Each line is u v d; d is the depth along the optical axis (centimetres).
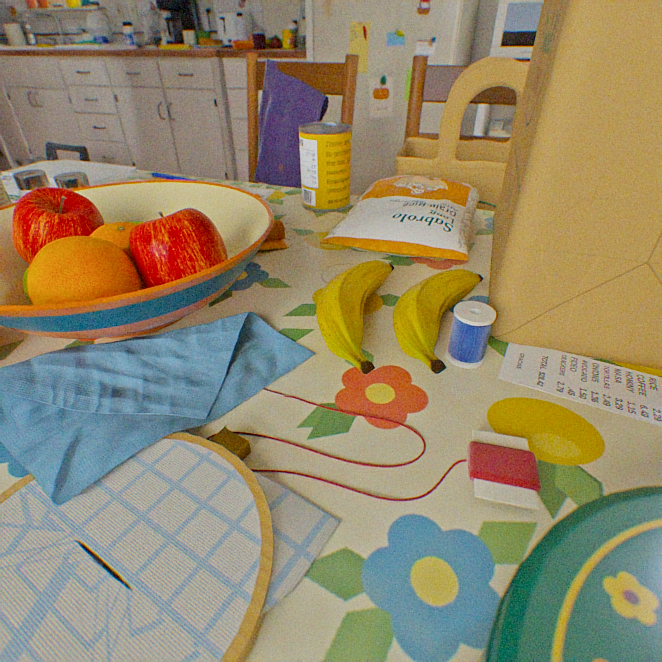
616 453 26.2
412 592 19.8
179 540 20.8
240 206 43.9
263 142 124.9
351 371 32.9
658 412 29.0
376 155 232.1
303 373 32.7
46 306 25.3
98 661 16.8
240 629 17.6
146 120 297.1
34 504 22.5
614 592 13.4
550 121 26.3
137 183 47.3
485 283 44.4
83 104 310.3
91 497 22.8
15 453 26.3
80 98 308.4
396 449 26.6
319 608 19.2
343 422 28.5
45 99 325.4
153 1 309.8
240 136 276.9
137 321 29.8
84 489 23.2
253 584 19.1
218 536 21.0
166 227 31.6
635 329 31.6
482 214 61.7
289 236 55.4
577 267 30.6
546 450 26.5
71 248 29.2
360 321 34.2
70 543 20.7
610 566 14.0
